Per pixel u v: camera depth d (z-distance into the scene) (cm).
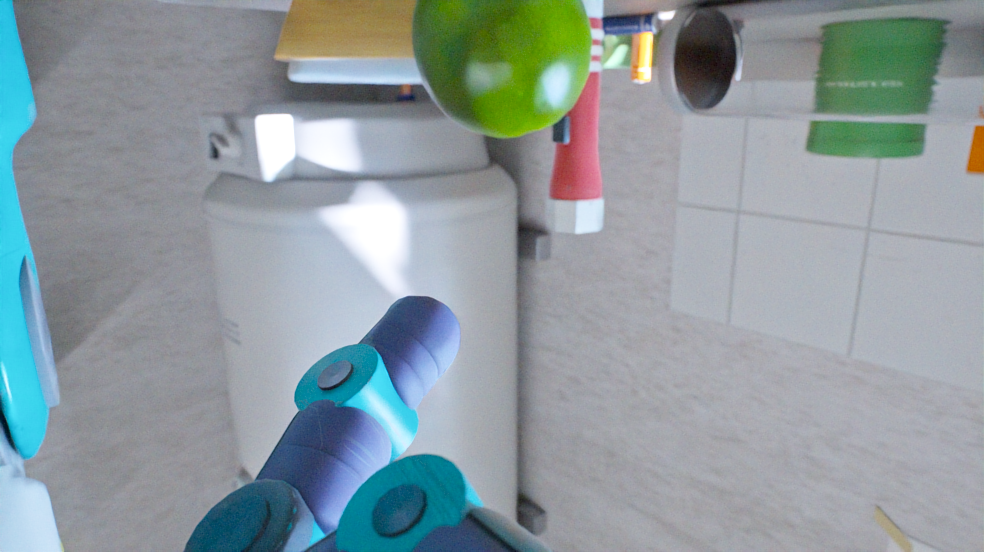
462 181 84.7
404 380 11.0
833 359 77.1
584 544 115.5
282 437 10.1
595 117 39.5
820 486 81.3
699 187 84.5
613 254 98.0
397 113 81.4
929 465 71.7
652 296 94.3
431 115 83.7
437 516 6.5
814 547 83.5
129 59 103.3
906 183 67.2
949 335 67.1
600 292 101.3
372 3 38.6
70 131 100.0
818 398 79.3
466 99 24.9
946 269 66.1
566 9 24.0
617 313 99.7
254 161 78.5
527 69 23.9
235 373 89.9
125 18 101.8
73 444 109.2
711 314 86.9
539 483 121.2
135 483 117.3
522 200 109.8
